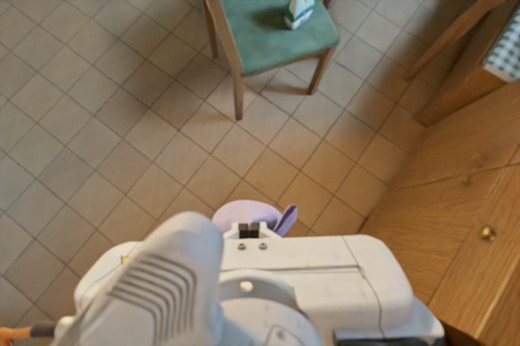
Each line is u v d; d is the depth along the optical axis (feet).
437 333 0.451
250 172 4.407
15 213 4.189
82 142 4.432
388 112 4.666
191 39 4.841
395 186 3.921
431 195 2.849
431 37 4.972
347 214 4.316
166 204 4.275
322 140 4.541
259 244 0.627
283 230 1.092
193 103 4.609
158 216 4.237
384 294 0.477
